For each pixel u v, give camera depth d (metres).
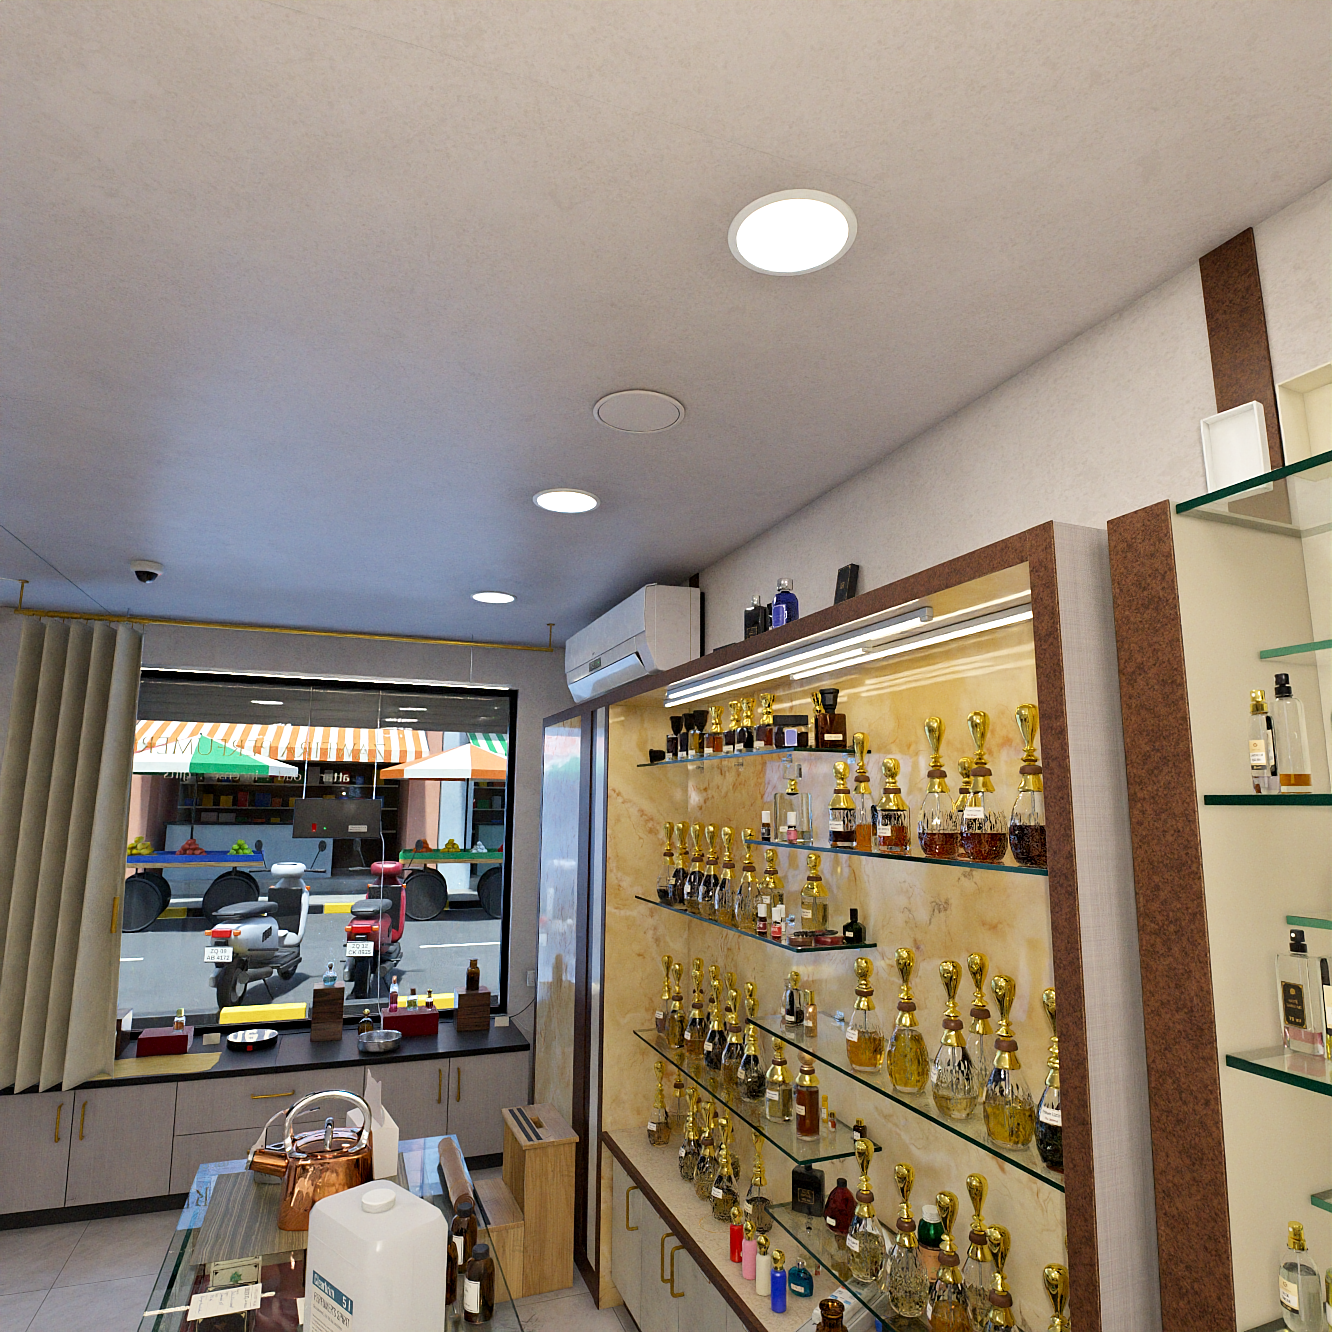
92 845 3.222
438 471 2.220
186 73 0.985
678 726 2.826
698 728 2.634
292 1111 1.643
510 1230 2.814
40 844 3.283
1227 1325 0.904
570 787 3.502
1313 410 0.977
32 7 0.895
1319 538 1.121
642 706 3.103
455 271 1.371
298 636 4.305
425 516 2.576
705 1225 2.197
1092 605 1.159
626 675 3.299
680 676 2.416
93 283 1.399
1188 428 1.321
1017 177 1.148
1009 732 1.629
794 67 0.978
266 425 1.946
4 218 1.235
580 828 3.309
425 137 1.088
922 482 1.954
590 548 2.895
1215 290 1.282
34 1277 2.833
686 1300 2.198
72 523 2.653
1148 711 1.059
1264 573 1.103
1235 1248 0.915
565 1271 2.863
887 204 1.207
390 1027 3.946
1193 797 0.994
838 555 2.277
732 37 0.939
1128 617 1.096
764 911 2.106
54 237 1.280
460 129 1.075
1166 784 1.028
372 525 2.664
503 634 4.423
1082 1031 1.048
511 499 2.426
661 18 0.916
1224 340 1.264
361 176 1.157
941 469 1.892
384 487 2.336
